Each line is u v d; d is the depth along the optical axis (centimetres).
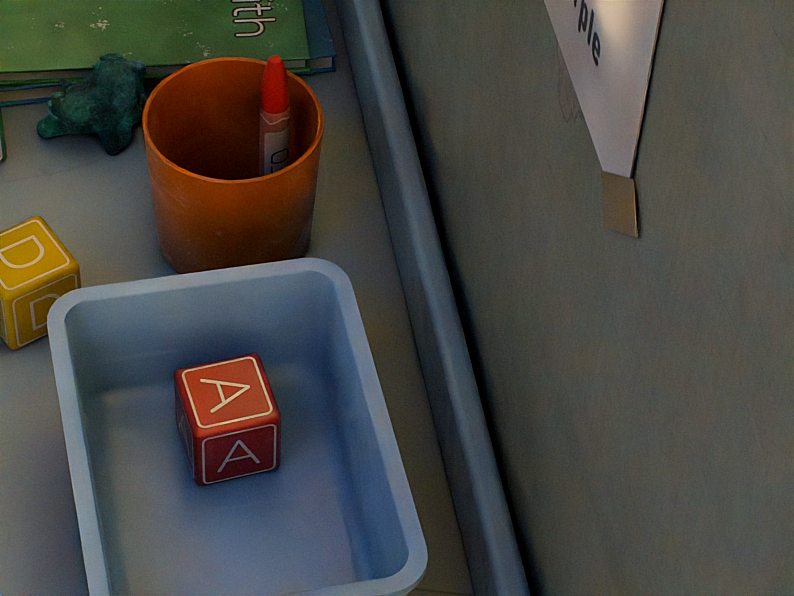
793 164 45.2
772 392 48.0
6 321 84.3
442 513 81.5
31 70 93.9
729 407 51.3
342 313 80.2
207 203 83.8
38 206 91.2
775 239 46.8
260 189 83.3
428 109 88.6
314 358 84.7
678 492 56.5
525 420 75.3
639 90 56.0
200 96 88.3
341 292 80.8
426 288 83.4
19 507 80.7
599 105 60.2
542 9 66.6
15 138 93.9
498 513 76.2
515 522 78.9
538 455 73.7
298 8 97.6
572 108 64.0
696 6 50.8
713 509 53.5
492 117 75.8
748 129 47.9
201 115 89.1
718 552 53.4
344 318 80.0
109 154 93.4
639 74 55.8
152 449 82.4
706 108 50.8
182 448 82.5
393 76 91.2
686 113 52.5
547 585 74.3
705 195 51.6
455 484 80.6
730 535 52.3
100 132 92.7
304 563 79.2
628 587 62.9
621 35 57.2
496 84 74.6
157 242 90.1
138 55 94.9
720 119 49.8
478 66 77.4
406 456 83.3
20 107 95.2
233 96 88.8
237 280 81.0
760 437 49.2
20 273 83.9
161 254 89.7
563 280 67.3
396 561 74.9
